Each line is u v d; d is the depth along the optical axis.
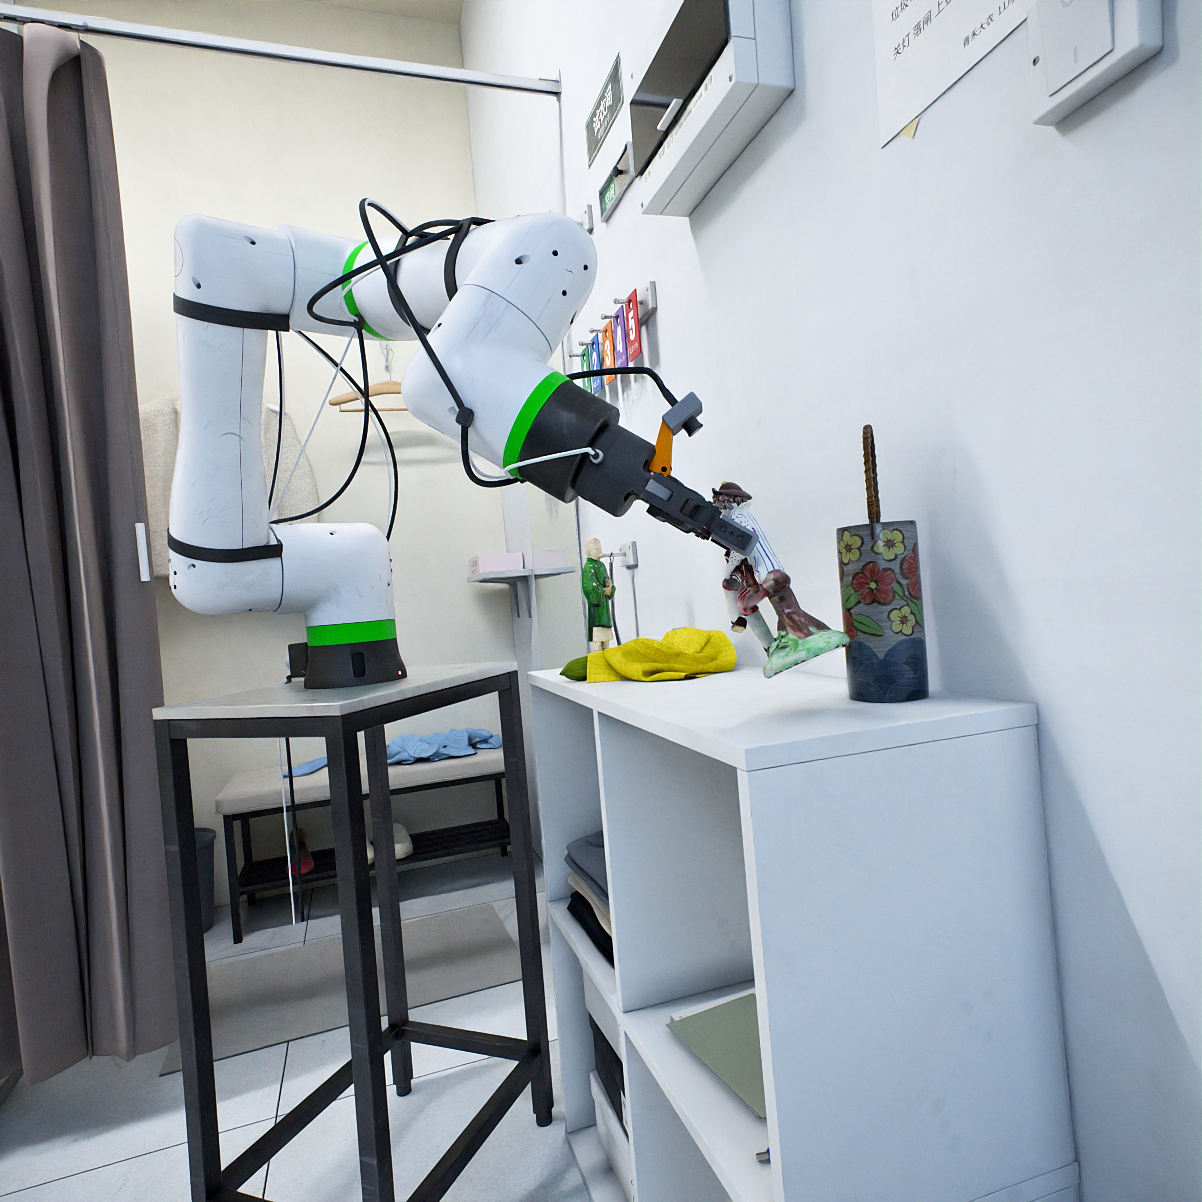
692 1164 0.982
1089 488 0.608
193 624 2.551
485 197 2.671
